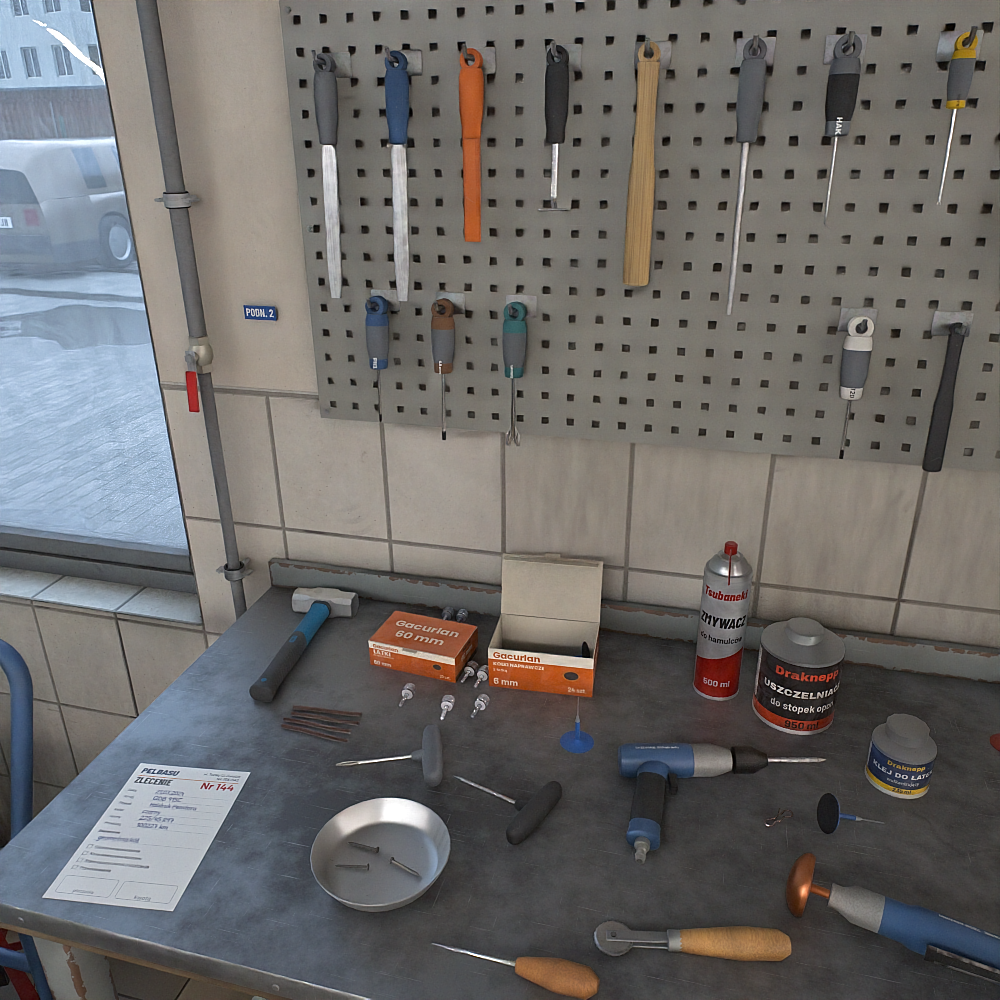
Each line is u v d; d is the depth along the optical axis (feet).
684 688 4.066
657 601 4.492
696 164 3.552
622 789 3.462
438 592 4.706
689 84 3.443
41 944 3.274
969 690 4.023
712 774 3.463
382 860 3.084
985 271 3.427
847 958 2.758
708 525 4.246
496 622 4.619
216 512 5.034
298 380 4.545
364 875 3.024
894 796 3.406
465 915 2.925
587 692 4.006
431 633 4.268
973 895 2.973
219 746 3.732
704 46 3.377
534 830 3.270
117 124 4.244
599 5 3.417
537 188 3.759
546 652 4.330
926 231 3.426
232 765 3.621
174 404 4.810
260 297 4.412
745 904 2.951
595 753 3.660
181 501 5.080
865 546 4.078
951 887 3.005
